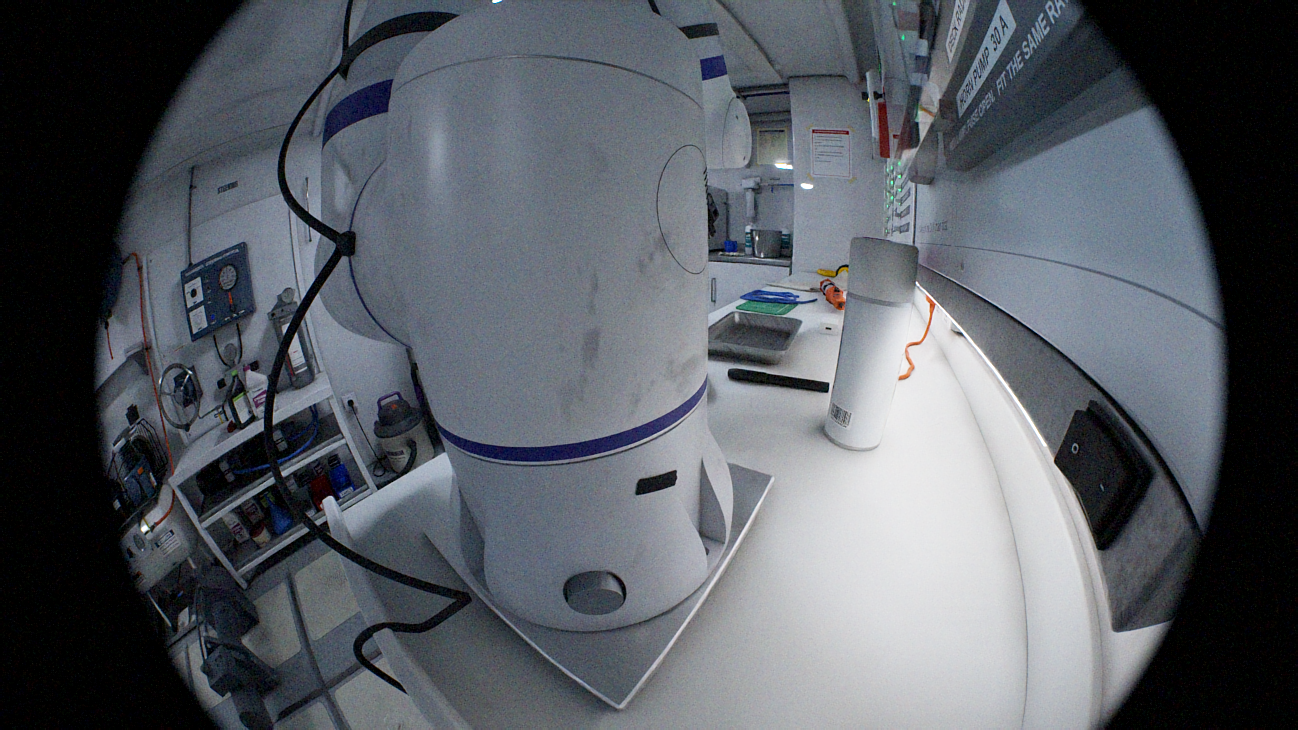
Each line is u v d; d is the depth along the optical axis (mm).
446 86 68
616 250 104
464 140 76
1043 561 109
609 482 136
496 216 88
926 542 190
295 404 877
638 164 97
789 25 767
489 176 82
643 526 149
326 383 1079
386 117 130
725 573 198
